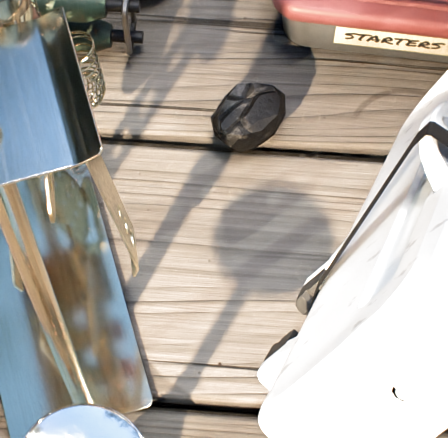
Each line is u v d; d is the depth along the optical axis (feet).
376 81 2.251
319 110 2.219
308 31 2.208
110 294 2.029
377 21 2.116
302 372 1.000
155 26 2.310
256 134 2.095
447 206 1.012
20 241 1.362
